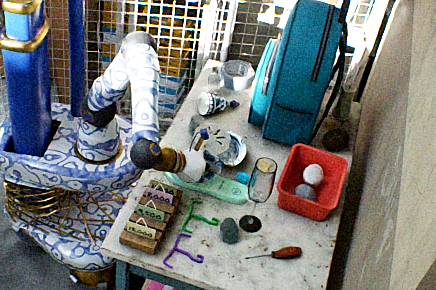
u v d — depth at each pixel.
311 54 1.545
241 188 1.599
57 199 2.004
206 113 1.800
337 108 1.886
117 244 1.432
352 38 2.832
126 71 1.605
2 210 2.407
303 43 1.548
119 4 2.389
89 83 2.997
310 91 1.594
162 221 1.458
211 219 1.529
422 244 0.836
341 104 1.865
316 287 1.412
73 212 2.120
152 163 1.379
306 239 1.519
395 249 1.005
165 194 1.483
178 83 2.834
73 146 1.937
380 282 1.039
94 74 3.037
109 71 1.652
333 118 1.901
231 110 1.864
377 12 2.371
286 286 1.404
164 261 1.405
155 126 1.412
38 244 2.064
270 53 1.717
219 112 1.849
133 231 1.419
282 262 1.455
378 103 1.928
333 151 1.774
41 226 2.054
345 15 1.551
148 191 1.495
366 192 1.582
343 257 1.627
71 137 1.968
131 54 1.504
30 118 1.801
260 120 1.740
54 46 2.560
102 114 1.788
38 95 1.770
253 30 3.237
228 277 1.403
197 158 1.470
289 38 1.556
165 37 2.450
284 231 1.529
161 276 1.485
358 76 2.582
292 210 1.569
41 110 1.822
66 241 2.022
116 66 1.610
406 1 1.954
